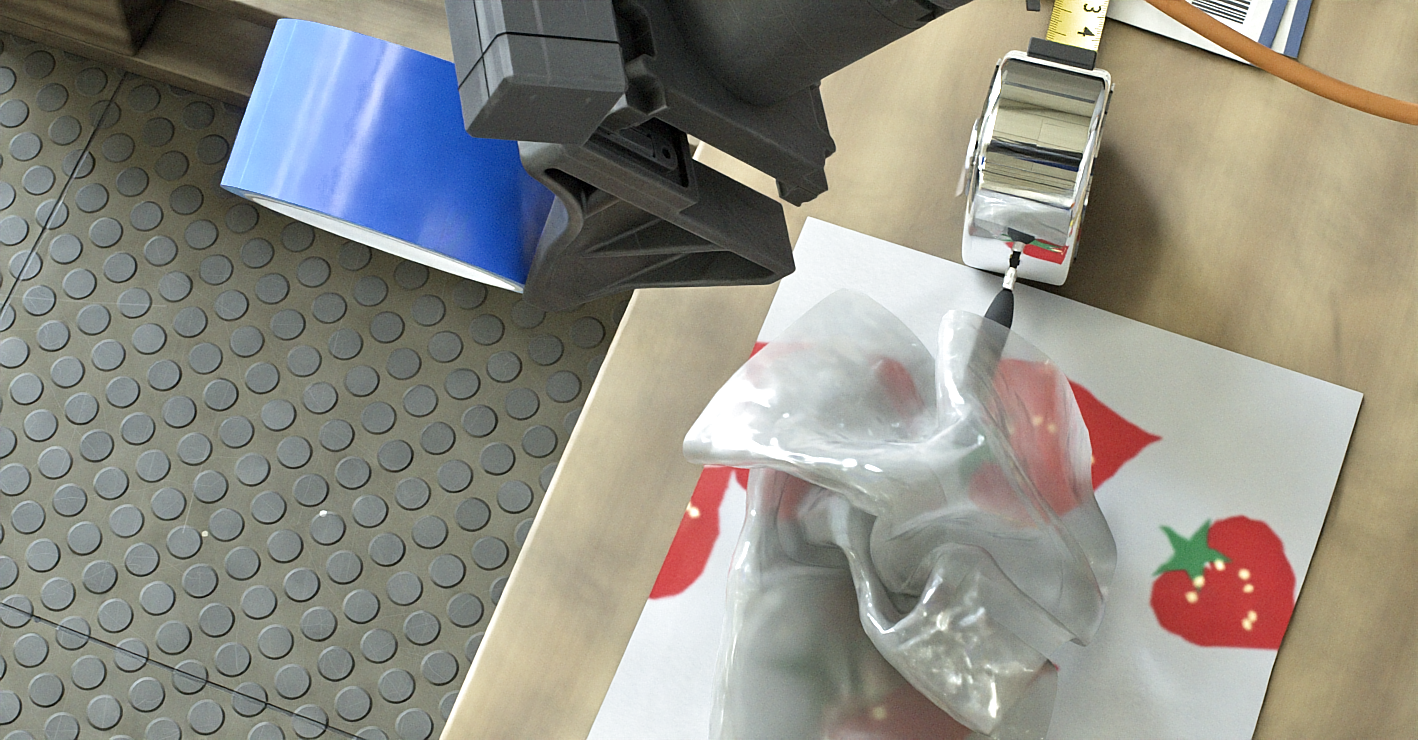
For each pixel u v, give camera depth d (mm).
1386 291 1120
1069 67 1088
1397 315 1116
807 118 832
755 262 837
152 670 2050
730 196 833
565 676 1062
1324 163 1143
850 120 1153
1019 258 1107
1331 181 1139
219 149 2218
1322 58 1162
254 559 2083
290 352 2149
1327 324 1114
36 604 2071
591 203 807
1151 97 1156
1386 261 1125
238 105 2230
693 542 1081
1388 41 1165
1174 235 1131
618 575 1078
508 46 716
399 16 2093
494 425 2123
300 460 2114
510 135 733
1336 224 1132
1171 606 1068
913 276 1123
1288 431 1095
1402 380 1105
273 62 884
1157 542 1078
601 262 865
